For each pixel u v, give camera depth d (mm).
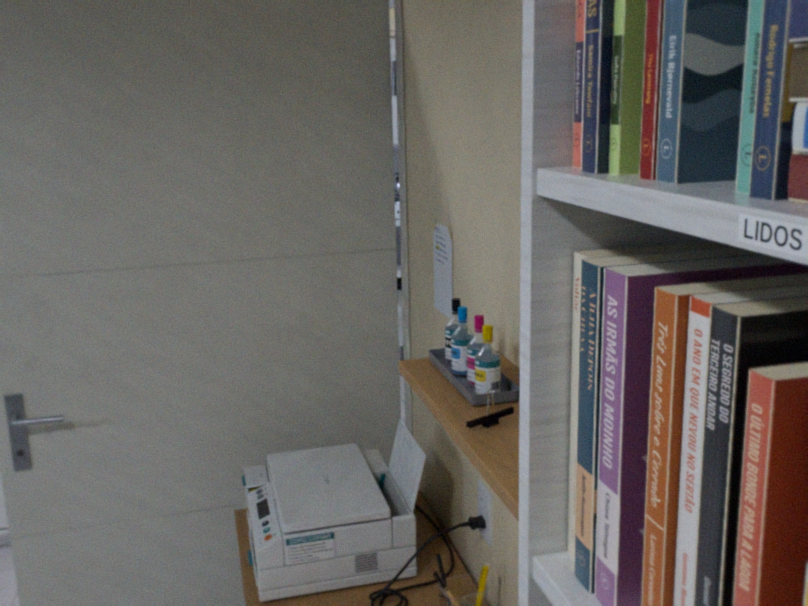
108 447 2253
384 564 1867
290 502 1890
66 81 2032
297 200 2240
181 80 2099
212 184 2174
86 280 2144
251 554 1941
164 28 2063
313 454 2141
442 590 1849
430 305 2091
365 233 2309
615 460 533
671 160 450
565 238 581
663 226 418
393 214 2318
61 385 2185
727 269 515
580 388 570
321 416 2393
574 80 554
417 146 2088
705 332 439
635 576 550
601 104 504
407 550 1874
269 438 2367
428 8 1901
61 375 2180
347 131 2235
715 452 434
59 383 2183
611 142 506
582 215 580
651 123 464
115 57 2048
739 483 427
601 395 545
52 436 2208
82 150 2075
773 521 393
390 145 2274
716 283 477
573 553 624
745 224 355
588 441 564
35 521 2245
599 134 508
